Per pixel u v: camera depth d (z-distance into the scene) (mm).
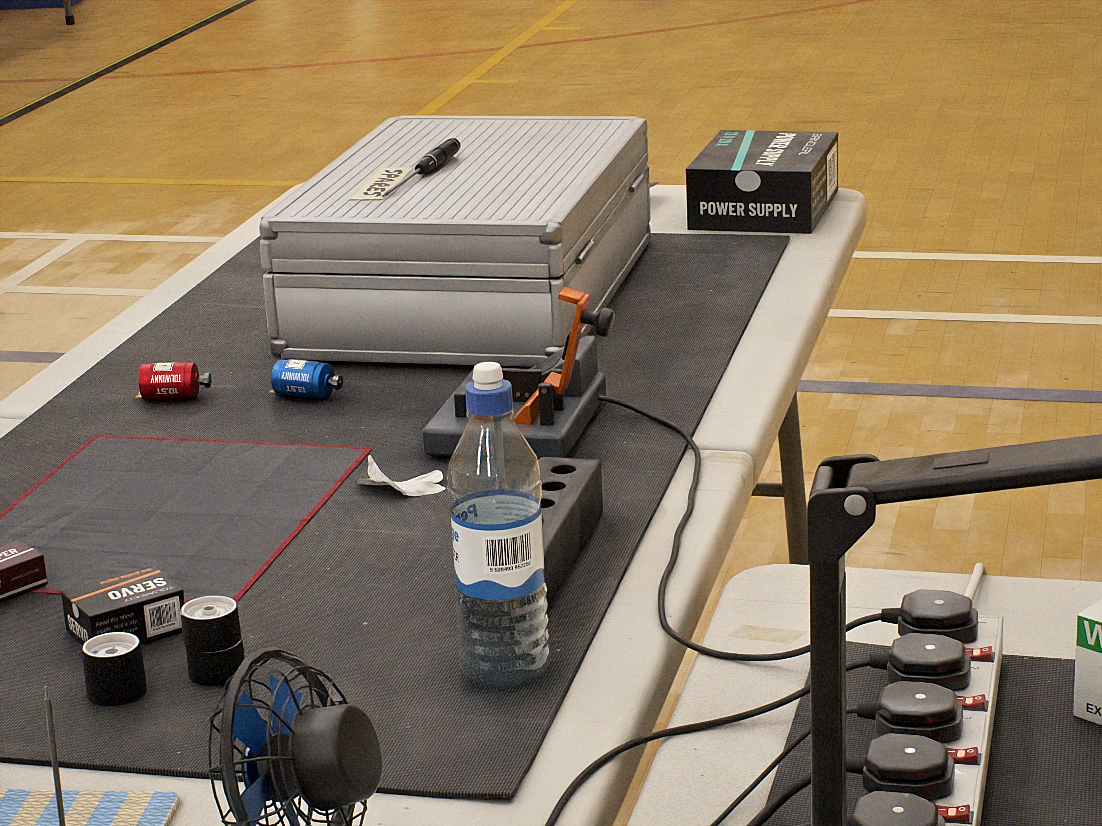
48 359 4678
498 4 8483
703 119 6491
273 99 7043
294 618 1679
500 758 1461
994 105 6482
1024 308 4689
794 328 2286
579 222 2222
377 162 2403
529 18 8171
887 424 4087
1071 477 990
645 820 1387
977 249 5114
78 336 4820
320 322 2220
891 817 1262
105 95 7228
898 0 8157
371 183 2312
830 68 7082
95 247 5493
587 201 2255
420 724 1511
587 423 2021
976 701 1423
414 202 2236
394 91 7070
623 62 7329
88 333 4837
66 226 5696
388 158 2418
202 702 1557
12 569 1731
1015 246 5122
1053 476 991
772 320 2314
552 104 6779
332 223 2177
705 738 1482
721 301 2370
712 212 2638
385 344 2212
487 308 2174
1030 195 5532
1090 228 5231
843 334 4585
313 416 2095
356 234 2178
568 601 1684
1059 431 4012
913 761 1320
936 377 4313
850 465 1047
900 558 3527
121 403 2156
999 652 1508
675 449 1969
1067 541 3558
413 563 1764
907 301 4773
